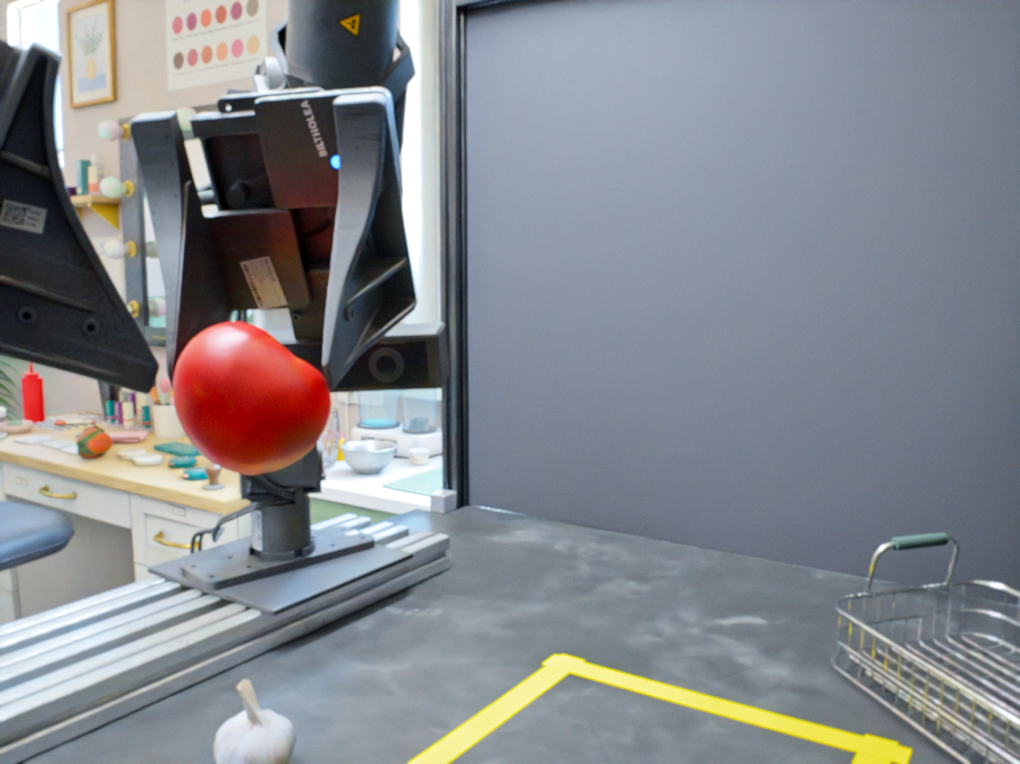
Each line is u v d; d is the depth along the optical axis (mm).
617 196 1129
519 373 1243
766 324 1040
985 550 932
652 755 643
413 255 2147
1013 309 893
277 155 393
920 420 956
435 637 850
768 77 1006
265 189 417
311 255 439
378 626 875
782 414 1041
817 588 977
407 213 2116
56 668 705
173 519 1935
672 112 1075
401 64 468
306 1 431
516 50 1188
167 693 724
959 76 896
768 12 997
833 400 1006
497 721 692
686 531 1126
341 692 738
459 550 1109
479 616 901
